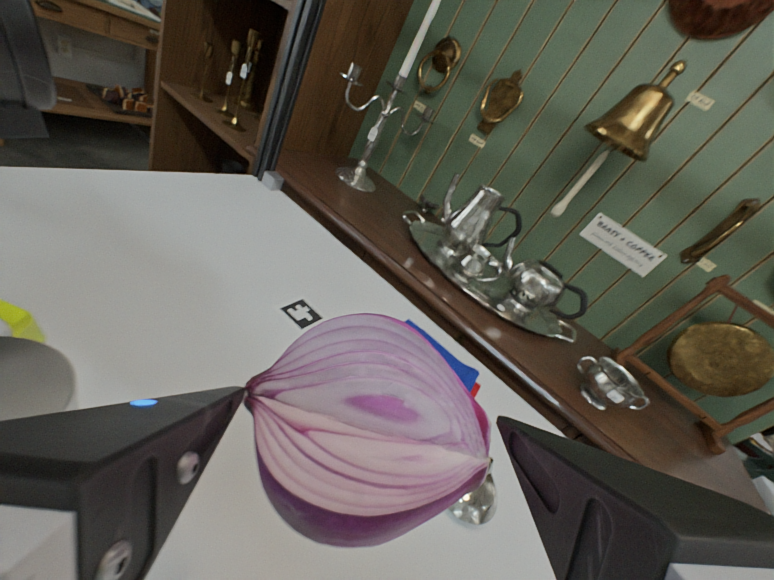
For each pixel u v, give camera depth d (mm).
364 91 1028
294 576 219
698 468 622
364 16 843
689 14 649
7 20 85
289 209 612
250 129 1056
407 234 831
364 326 104
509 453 93
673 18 675
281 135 602
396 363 103
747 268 726
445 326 672
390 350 104
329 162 979
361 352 104
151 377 272
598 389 586
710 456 687
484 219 803
